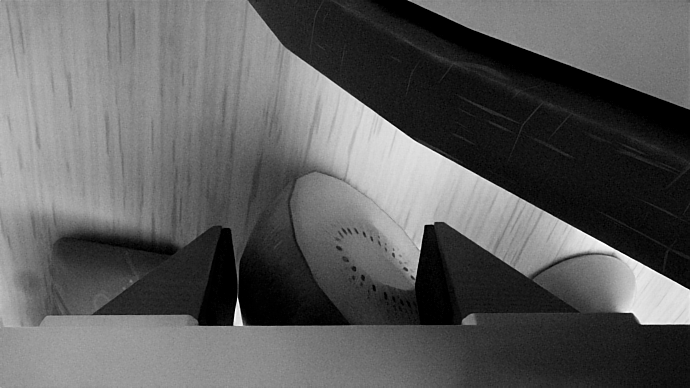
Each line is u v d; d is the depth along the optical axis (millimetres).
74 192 141
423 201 153
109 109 129
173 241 153
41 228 147
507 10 54
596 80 55
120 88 126
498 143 54
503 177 56
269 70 127
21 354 77
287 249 114
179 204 146
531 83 52
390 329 76
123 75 124
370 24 66
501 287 107
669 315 193
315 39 75
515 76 53
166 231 151
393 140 141
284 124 135
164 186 143
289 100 132
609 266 170
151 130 133
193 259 120
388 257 138
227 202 147
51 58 121
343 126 137
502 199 156
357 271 124
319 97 132
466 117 56
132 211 146
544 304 103
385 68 64
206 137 136
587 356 71
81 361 75
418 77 59
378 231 142
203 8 118
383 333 75
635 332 73
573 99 50
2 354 77
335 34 71
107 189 142
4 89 124
